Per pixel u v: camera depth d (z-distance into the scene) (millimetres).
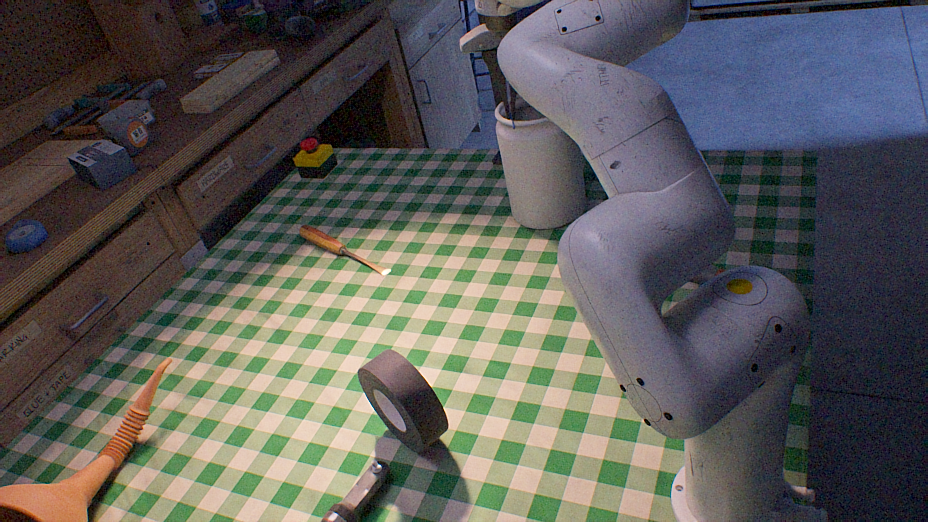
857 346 1826
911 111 2672
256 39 2135
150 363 1181
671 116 556
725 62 3369
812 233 1083
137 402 1012
